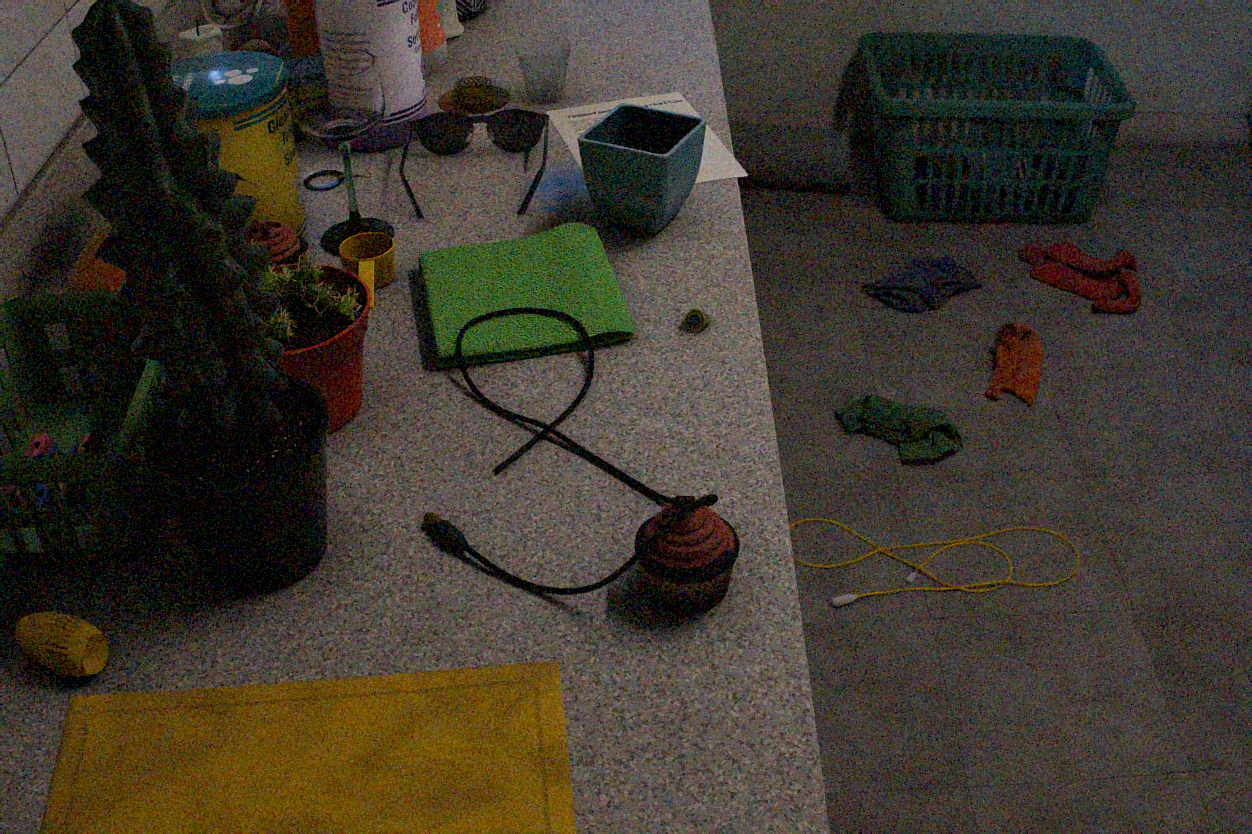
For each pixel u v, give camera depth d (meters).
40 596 0.892
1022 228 3.093
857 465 2.436
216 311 0.787
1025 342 2.700
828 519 2.325
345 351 0.984
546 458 0.995
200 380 0.793
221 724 0.796
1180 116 3.378
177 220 0.743
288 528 0.863
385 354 1.108
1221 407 2.532
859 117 3.404
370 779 0.762
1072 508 2.320
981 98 3.379
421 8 1.509
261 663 0.841
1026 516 2.309
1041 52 3.206
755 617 0.860
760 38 3.297
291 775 0.765
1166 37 3.264
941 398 2.585
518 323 1.115
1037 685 2.006
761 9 3.253
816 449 2.476
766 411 1.030
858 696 2.008
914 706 1.987
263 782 0.761
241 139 1.153
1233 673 1.997
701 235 1.243
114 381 1.055
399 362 1.098
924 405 2.570
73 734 0.789
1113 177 3.289
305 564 0.895
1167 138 3.416
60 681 0.830
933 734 1.943
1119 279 2.853
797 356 2.711
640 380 1.067
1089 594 2.152
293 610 0.878
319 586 0.895
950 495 2.361
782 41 3.301
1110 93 3.007
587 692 0.816
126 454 0.865
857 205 3.195
